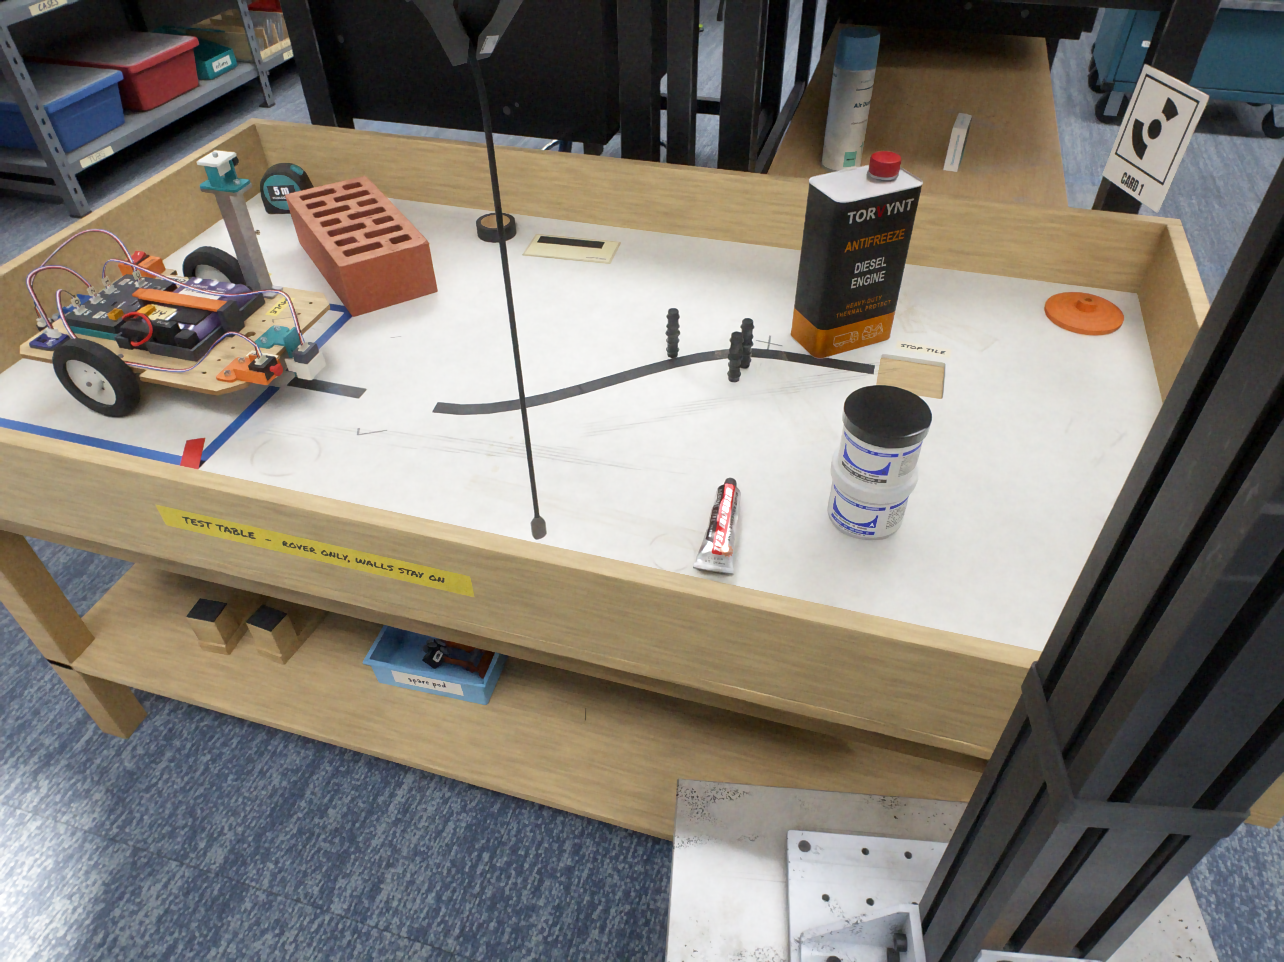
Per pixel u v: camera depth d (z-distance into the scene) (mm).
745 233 1216
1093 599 326
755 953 584
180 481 729
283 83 3309
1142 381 974
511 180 1268
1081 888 369
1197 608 250
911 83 1761
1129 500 293
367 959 1024
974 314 1081
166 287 1007
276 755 1222
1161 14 1058
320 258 1137
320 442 913
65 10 2842
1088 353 1016
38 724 1263
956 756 730
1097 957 414
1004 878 389
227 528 753
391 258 1075
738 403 953
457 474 873
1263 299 227
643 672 713
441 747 1027
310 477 872
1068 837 342
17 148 2502
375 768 1205
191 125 3000
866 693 647
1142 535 283
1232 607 248
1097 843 344
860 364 1005
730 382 982
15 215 2498
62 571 1483
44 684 1314
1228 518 237
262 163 1362
